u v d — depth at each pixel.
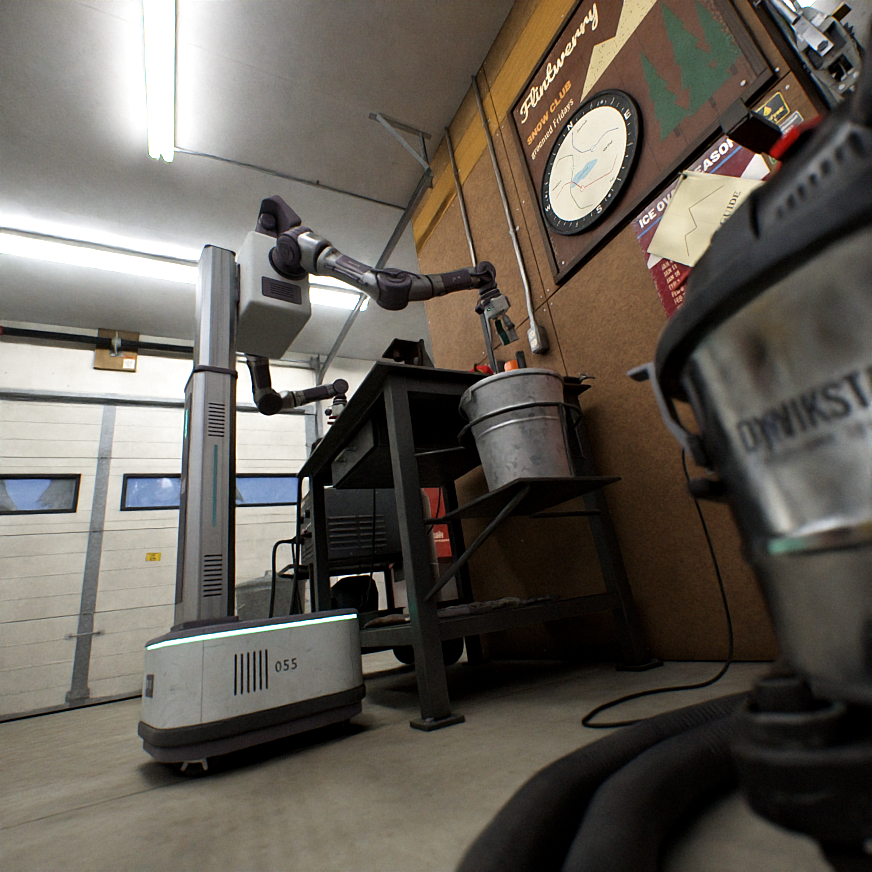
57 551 3.197
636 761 0.472
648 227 1.491
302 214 3.131
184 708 0.909
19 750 1.611
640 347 1.499
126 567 3.330
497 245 2.223
